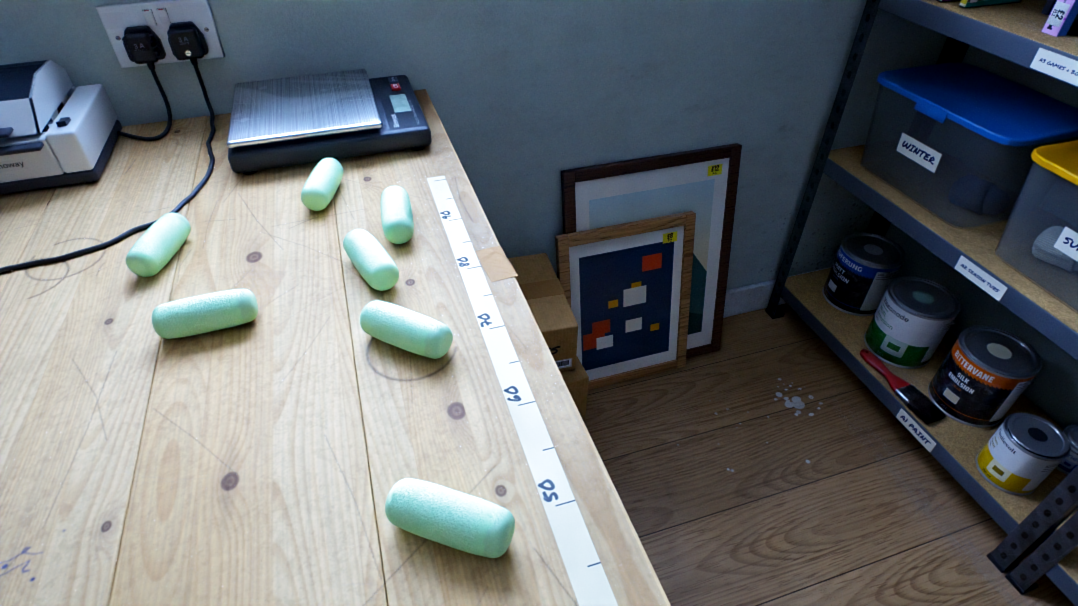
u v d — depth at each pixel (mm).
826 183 1532
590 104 1193
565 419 512
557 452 487
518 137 1190
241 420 511
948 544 1212
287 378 547
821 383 1538
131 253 633
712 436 1414
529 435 499
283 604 397
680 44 1171
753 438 1410
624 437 1412
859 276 1487
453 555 422
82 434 499
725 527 1242
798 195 1528
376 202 772
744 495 1297
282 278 655
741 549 1206
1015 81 1259
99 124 841
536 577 411
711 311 1557
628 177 1308
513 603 397
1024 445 1103
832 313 1559
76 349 573
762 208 1518
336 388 538
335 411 518
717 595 1138
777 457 1370
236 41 938
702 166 1351
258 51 956
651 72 1190
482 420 511
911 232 1219
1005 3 1077
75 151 774
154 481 466
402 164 848
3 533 432
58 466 475
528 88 1133
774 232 1586
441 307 620
